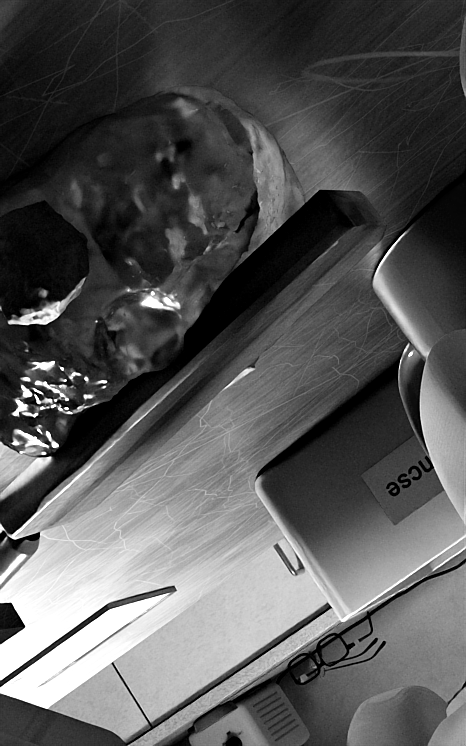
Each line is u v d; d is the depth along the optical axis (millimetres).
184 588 679
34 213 167
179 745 2797
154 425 195
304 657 2548
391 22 213
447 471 183
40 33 157
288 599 2017
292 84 213
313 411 464
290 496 497
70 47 163
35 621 510
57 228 166
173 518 487
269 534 686
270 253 173
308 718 2659
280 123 224
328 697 2639
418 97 251
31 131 177
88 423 193
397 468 478
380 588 481
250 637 2046
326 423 494
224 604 2067
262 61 199
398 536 478
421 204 317
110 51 170
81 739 83
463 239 316
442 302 323
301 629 1991
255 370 364
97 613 576
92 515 404
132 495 412
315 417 476
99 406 192
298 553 499
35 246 164
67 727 84
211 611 2078
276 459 504
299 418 460
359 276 342
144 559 529
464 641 2510
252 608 2045
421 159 286
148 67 180
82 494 206
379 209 301
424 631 2547
